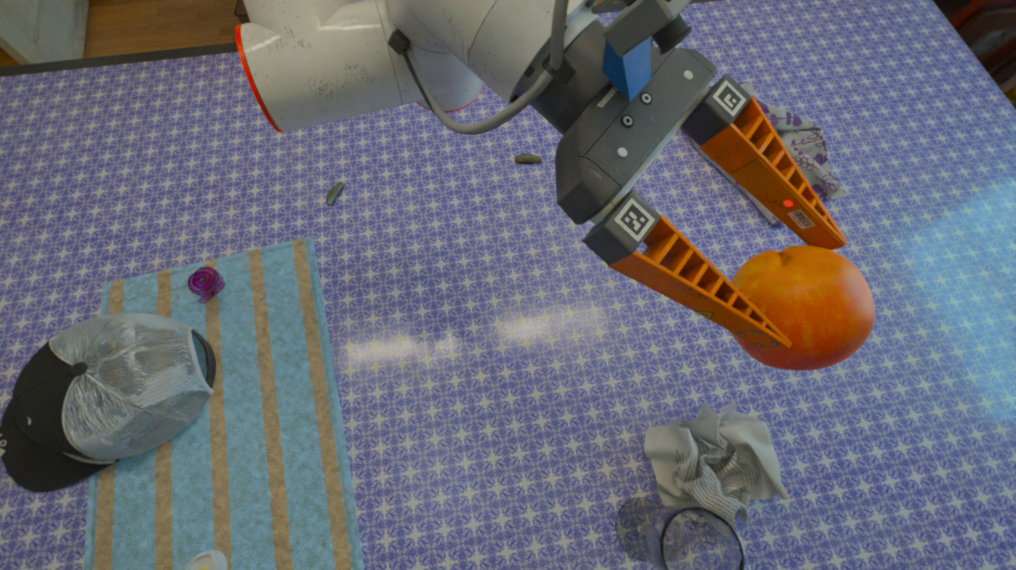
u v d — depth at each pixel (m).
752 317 0.268
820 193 0.738
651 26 0.205
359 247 0.702
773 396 0.620
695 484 0.537
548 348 0.643
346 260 0.693
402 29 0.306
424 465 0.583
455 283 0.680
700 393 0.620
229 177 0.749
